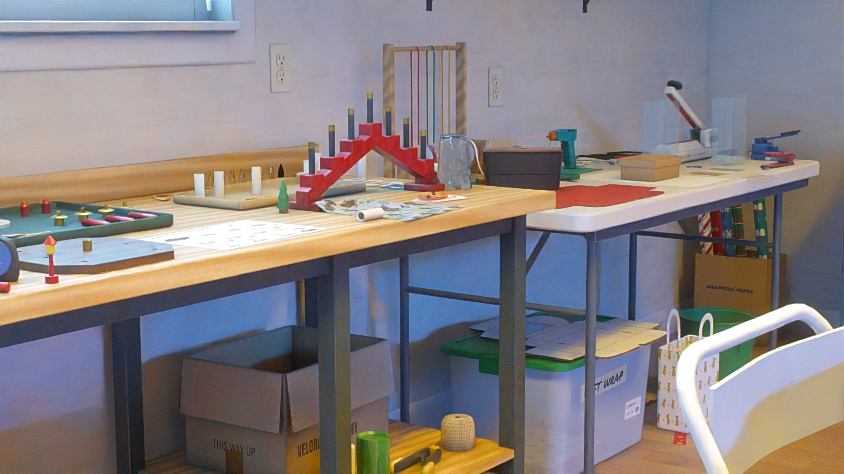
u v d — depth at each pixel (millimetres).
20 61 2639
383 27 3559
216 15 3131
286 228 2421
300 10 3291
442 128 3698
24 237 2195
